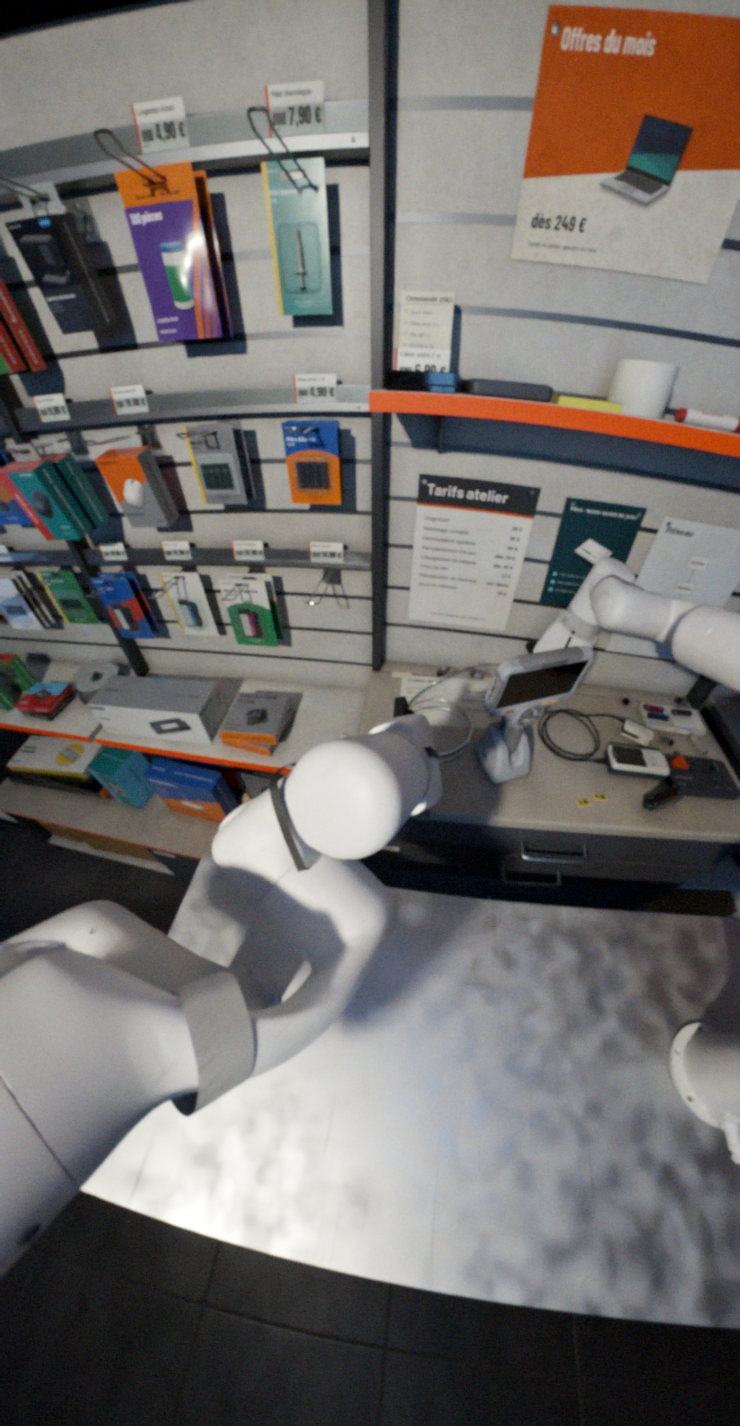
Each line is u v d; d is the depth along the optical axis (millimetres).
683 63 250
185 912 578
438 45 265
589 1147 377
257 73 287
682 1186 345
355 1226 331
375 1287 658
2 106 306
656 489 538
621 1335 595
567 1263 308
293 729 866
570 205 332
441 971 532
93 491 605
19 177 332
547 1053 451
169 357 487
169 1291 637
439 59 271
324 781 213
